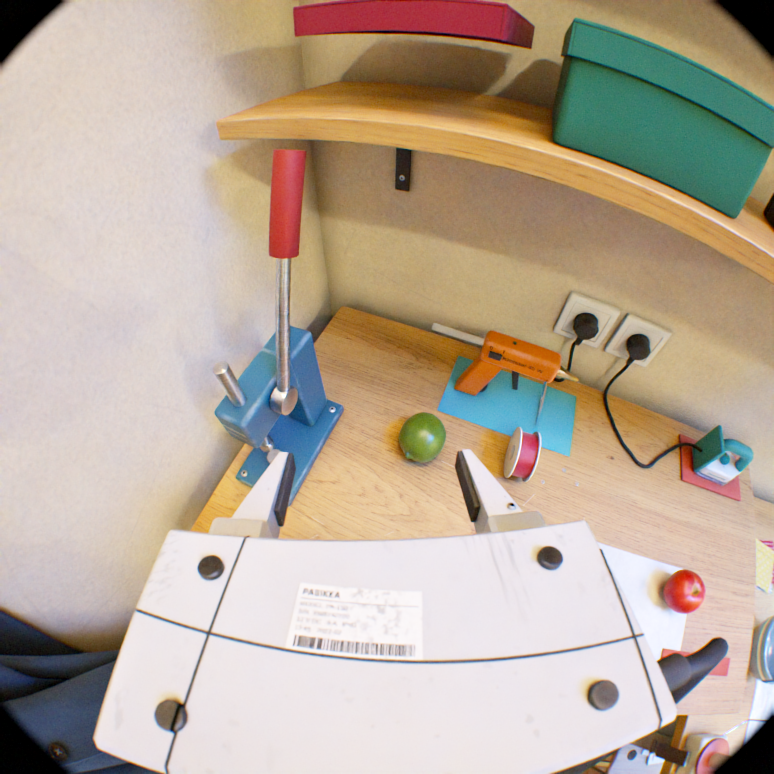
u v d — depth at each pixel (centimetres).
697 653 5.6
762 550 46.5
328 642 5.3
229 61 24.6
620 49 11.7
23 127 11.5
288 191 23.3
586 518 43.0
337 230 55.4
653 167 16.4
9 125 10.5
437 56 29.0
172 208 28.2
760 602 40.5
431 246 51.1
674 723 34.7
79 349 23.7
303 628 5.5
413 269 56.0
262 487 11.2
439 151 20.2
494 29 13.7
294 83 34.6
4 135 10.5
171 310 33.3
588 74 13.9
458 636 5.5
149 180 24.3
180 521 44.4
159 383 34.8
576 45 12.7
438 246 50.6
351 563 6.9
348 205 50.6
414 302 61.7
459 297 56.7
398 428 51.4
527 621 5.7
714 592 34.0
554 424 51.8
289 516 43.3
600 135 16.6
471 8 13.0
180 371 37.6
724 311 35.8
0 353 16.3
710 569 36.2
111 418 29.3
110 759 14.1
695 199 16.5
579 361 55.9
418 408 53.5
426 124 19.2
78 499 26.5
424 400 54.3
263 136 23.4
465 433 51.0
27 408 19.7
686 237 32.2
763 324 33.0
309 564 6.9
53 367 21.5
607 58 12.5
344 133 21.4
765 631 31.8
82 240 20.6
